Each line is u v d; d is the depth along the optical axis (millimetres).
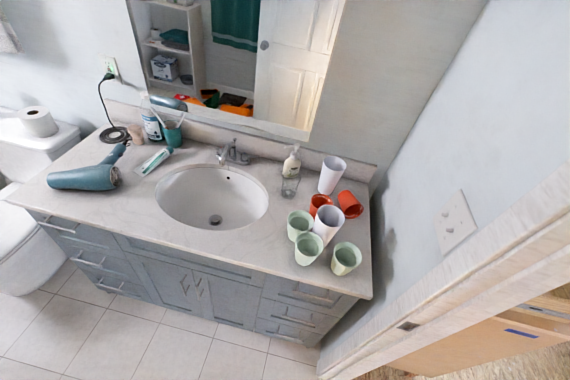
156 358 1296
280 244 867
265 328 1268
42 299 1400
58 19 935
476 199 525
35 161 1229
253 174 1082
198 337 1385
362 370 1072
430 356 1121
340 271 787
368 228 972
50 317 1349
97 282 1303
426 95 860
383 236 955
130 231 819
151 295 1268
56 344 1275
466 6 685
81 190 899
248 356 1359
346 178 1149
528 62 481
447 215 595
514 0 564
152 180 978
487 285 486
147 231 828
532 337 822
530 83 464
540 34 470
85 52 1004
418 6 705
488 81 582
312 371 1355
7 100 1270
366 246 914
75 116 1252
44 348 1258
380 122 958
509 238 410
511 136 476
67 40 985
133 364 1266
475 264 466
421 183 770
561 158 375
